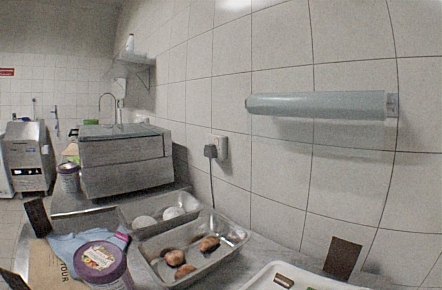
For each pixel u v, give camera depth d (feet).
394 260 0.810
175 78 2.978
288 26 1.586
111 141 1.917
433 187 0.757
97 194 1.681
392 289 0.708
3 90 3.761
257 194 1.797
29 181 3.608
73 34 6.685
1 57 3.534
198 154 2.506
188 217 1.564
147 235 1.236
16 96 4.394
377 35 1.083
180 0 3.035
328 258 0.939
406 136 0.947
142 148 2.234
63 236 0.854
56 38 5.970
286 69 1.606
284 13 1.610
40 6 4.909
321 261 1.054
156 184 2.341
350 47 1.228
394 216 0.918
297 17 1.522
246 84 1.917
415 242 0.741
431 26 0.798
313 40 1.431
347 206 1.185
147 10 4.445
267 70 1.743
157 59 3.588
